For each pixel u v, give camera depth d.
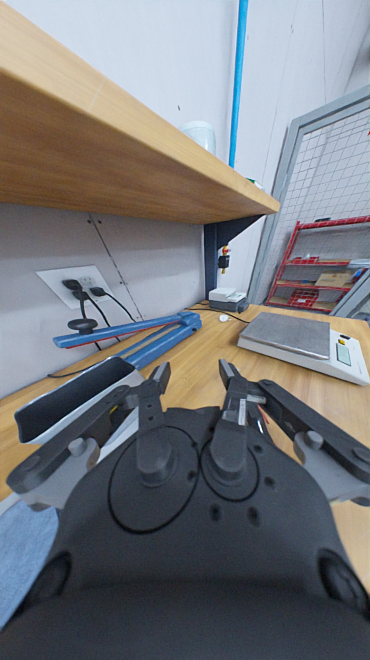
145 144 0.133
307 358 0.331
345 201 1.627
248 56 0.464
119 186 0.209
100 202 0.265
